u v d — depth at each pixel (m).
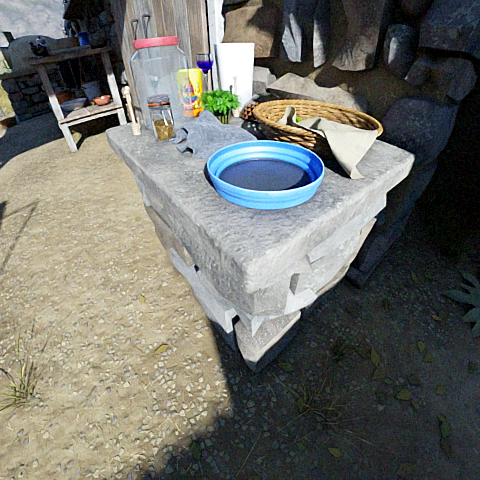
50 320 0.759
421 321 0.750
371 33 0.437
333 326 0.757
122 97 2.176
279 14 0.617
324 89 0.631
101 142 2.106
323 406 0.580
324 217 0.304
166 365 0.668
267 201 0.294
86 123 2.596
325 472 0.463
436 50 0.384
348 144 0.358
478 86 0.804
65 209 1.279
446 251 0.957
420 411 0.542
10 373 0.607
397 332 0.728
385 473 0.447
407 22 0.399
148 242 1.065
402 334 0.721
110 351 0.692
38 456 0.464
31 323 0.744
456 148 1.030
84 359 0.666
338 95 0.605
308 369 0.658
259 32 0.672
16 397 0.532
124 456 0.485
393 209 0.650
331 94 0.616
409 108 0.466
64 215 1.234
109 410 0.564
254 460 0.491
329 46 0.563
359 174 0.385
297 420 0.558
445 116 0.459
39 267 0.946
